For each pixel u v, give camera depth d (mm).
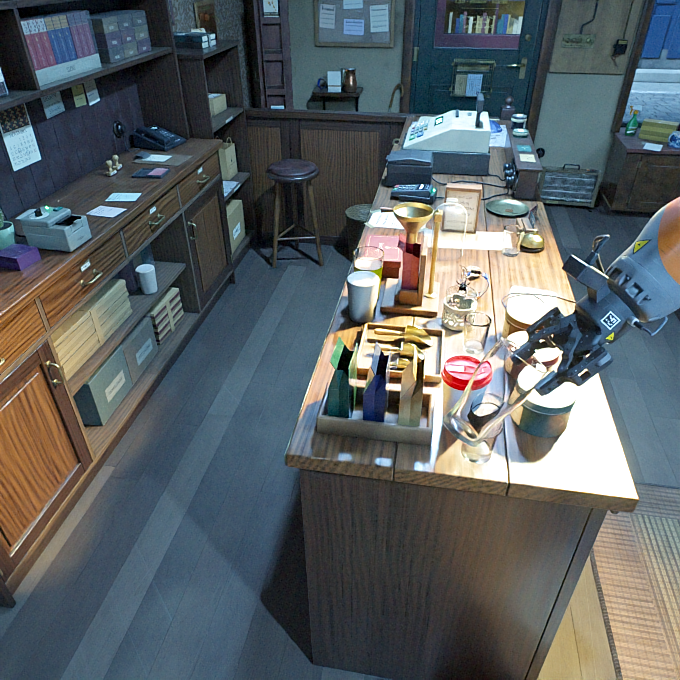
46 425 1882
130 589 1853
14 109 2131
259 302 3372
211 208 3085
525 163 2230
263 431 2463
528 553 1191
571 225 4300
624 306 743
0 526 1717
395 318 1529
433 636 1446
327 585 1398
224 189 3503
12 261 1802
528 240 1848
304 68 4606
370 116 3453
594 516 1092
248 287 3524
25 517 1822
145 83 2939
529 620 1330
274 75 4306
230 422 2511
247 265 3772
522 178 2215
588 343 757
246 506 2129
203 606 1804
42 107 2280
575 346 766
